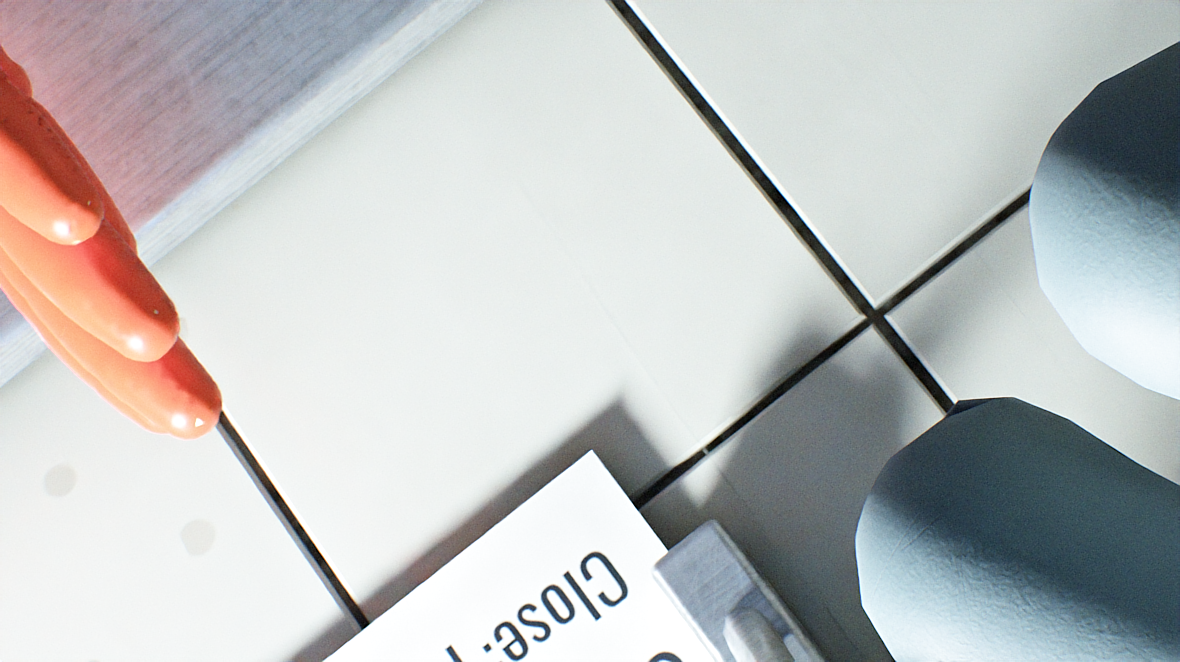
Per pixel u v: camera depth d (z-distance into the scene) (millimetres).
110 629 717
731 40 717
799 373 694
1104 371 672
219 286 734
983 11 703
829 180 701
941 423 207
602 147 718
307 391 721
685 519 688
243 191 731
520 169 722
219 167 714
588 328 707
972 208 690
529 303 712
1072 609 194
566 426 702
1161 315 174
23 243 559
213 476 721
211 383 576
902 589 201
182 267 738
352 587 704
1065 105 691
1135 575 193
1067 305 181
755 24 716
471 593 689
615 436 698
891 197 696
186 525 719
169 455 725
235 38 721
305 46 716
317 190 734
